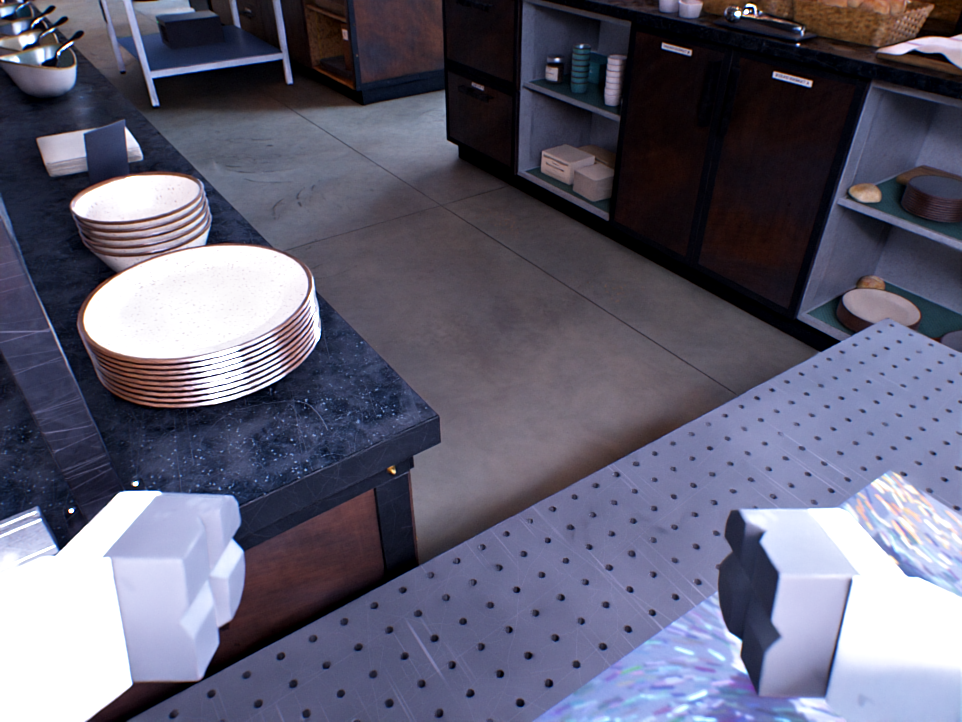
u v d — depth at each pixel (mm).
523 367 2208
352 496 686
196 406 658
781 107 2019
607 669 501
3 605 70
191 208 828
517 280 2647
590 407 2052
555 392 2108
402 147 3798
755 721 472
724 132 2166
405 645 517
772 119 2055
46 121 1376
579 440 1939
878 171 2076
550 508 627
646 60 2360
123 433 651
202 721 472
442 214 3115
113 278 744
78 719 79
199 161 3628
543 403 2066
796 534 87
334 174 3489
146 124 1362
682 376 2172
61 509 577
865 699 80
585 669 502
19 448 634
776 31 1986
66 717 78
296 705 481
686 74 2247
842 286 2330
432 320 2424
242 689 490
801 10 1995
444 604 545
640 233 2668
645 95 2416
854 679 81
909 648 74
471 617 536
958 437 699
